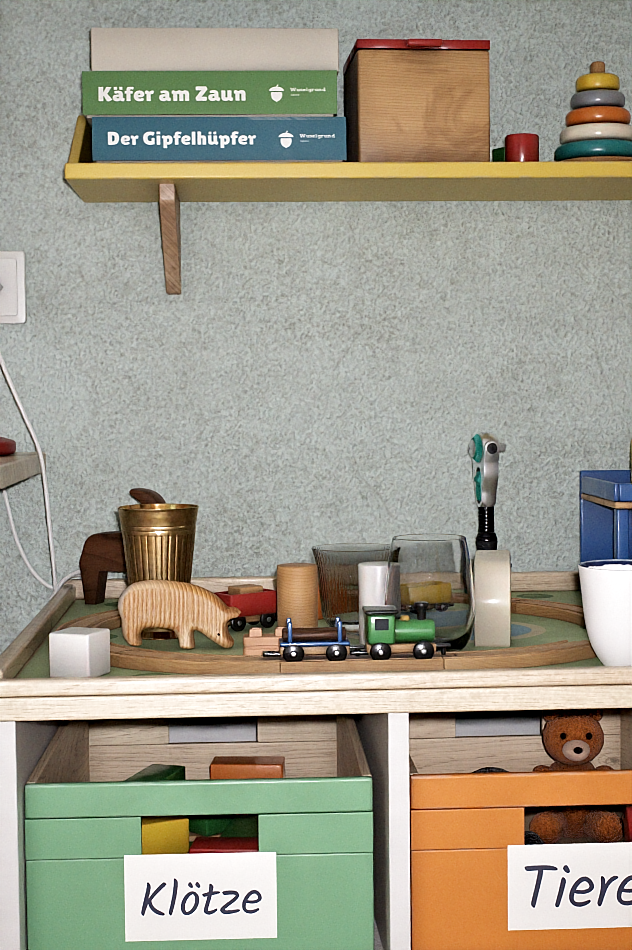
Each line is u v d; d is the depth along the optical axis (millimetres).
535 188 1798
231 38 1691
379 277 1913
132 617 1495
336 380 1916
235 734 1908
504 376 1927
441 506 1931
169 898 1327
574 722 1658
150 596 1493
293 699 1284
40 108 1880
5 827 1289
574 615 1639
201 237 1898
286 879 1331
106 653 1368
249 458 1915
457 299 1919
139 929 1327
